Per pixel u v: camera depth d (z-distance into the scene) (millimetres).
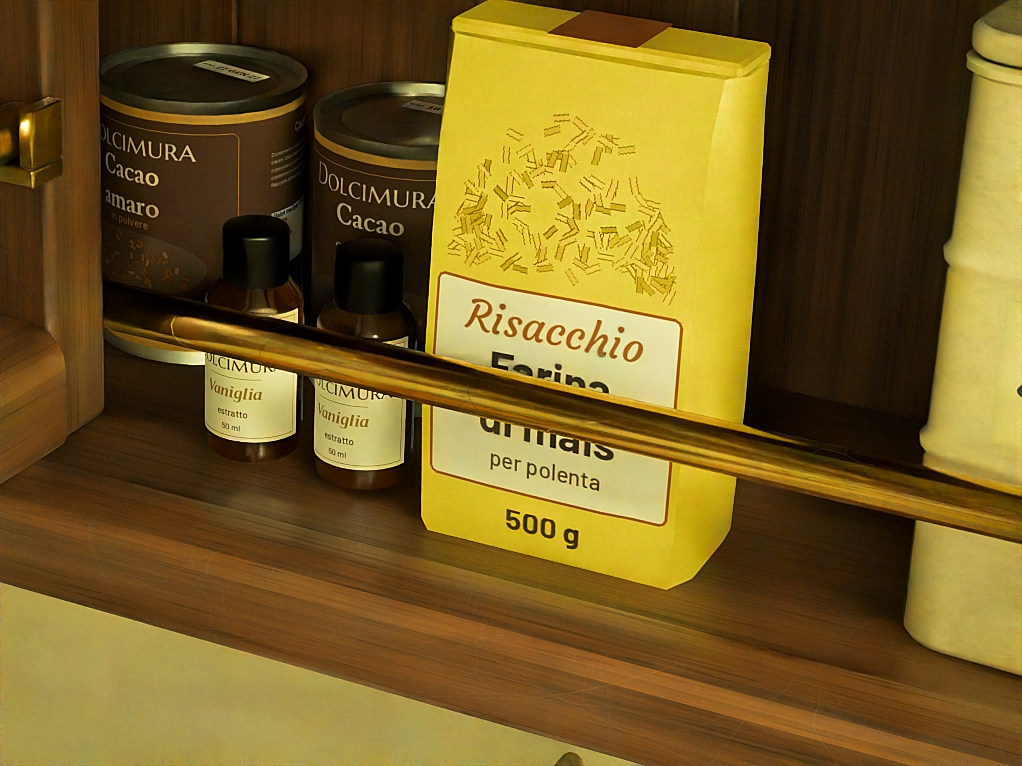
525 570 822
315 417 868
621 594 810
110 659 1187
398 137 904
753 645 771
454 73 786
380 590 800
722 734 759
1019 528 699
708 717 759
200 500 857
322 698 1141
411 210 898
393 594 798
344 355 776
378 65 998
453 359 769
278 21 1010
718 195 765
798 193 941
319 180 919
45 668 1207
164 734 1189
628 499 804
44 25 731
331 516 851
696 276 768
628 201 768
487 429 816
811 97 925
